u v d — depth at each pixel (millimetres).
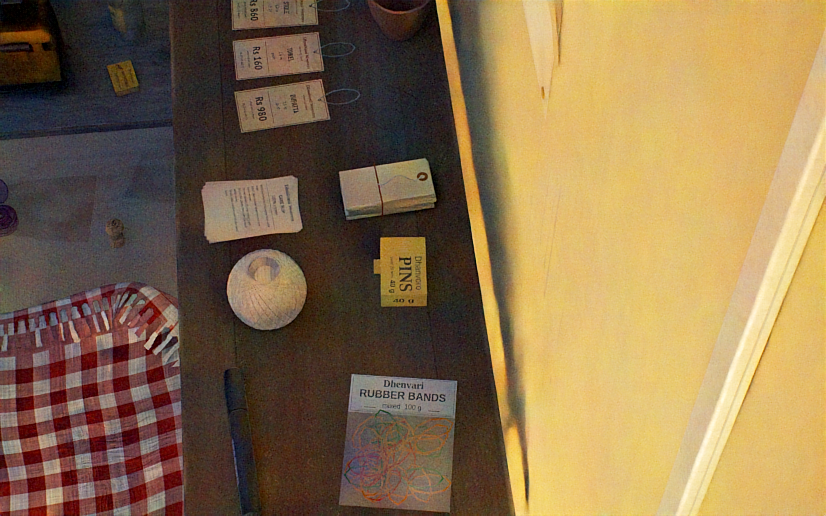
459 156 1458
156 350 2018
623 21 755
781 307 540
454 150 1461
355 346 1346
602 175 841
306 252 1399
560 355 1041
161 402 1988
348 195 1406
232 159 1455
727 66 581
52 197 2164
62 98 2273
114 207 2155
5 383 2004
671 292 703
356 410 1311
